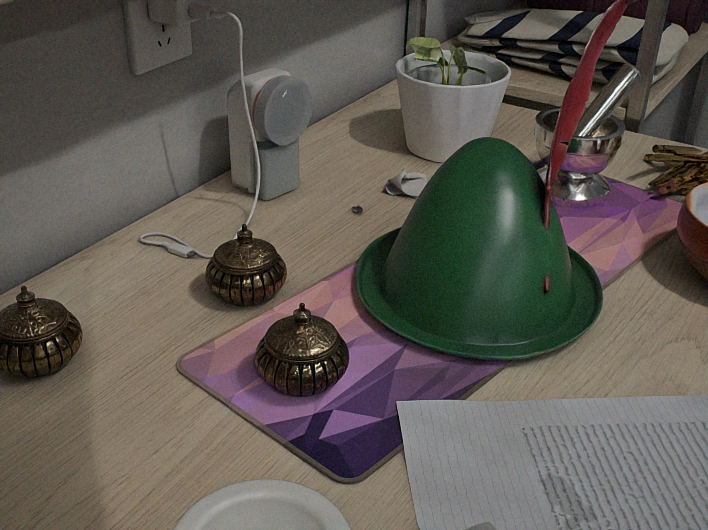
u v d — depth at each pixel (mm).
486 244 738
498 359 717
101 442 636
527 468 621
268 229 921
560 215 957
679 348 752
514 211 748
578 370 722
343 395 683
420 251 763
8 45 735
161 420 658
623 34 1263
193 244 889
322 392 686
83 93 822
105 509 580
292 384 656
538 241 750
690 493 604
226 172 1041
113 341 743
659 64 1232
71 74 803
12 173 779
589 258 877
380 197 992
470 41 1357
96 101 839
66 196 842
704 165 1001
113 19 827
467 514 583
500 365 721
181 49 907
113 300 797
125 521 572
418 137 1070
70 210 852
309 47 1127
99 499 588
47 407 668
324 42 1154
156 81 902
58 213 840
